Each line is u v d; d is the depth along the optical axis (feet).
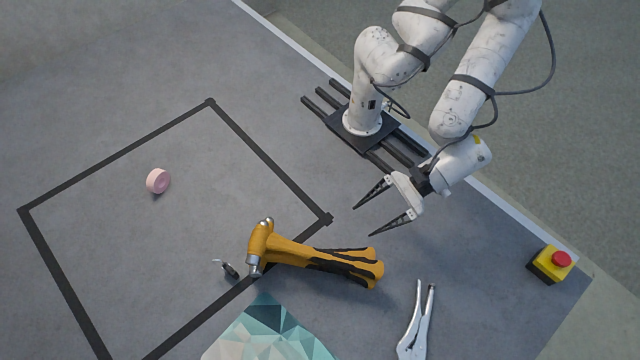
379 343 2.585
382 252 2.945
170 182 3.295
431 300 2.690
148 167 3.382
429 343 2.585
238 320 2.658
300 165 3.396
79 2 6.521
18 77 4.015
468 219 3.103
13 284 2.804
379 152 3.477
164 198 3.207
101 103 3.810
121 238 3.006
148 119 3.694
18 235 3.019
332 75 4.053
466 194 3.233
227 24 4.520
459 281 2.820
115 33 4.424
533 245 2.978
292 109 3.769
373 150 3.490
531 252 2.946
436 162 2.154
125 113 3.737
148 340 2.593
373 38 2.664
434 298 2.752
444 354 2.548
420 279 2.828
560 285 2.805
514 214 3.139
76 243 2.983
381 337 2.606
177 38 4.375
